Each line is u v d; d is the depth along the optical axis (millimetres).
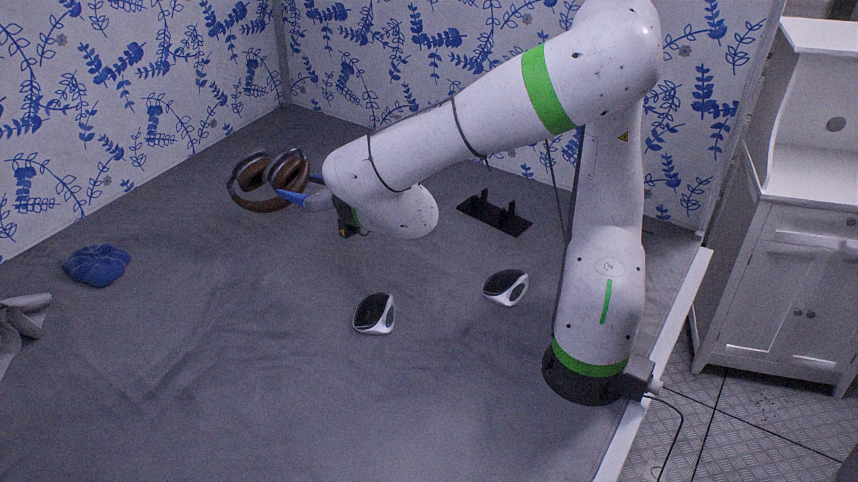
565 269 1129
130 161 1652
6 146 1372
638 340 1270
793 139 2090
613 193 1116
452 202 1644
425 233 1152
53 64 1399
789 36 1768
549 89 845
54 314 1322
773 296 2082
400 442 1085
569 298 1064
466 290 1383
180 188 1691
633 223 1157
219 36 1764
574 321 1068
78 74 1455
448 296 1368
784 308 2099
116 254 1420
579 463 1054
